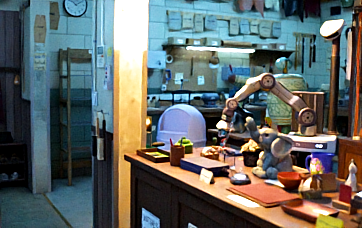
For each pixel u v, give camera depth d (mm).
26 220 3930
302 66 7347
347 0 6816
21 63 5148
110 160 2554
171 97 6179
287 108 4064
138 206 2385
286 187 1777
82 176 5623
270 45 6761
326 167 1863
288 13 7006
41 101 4733
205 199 1722
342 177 3284
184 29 6214
